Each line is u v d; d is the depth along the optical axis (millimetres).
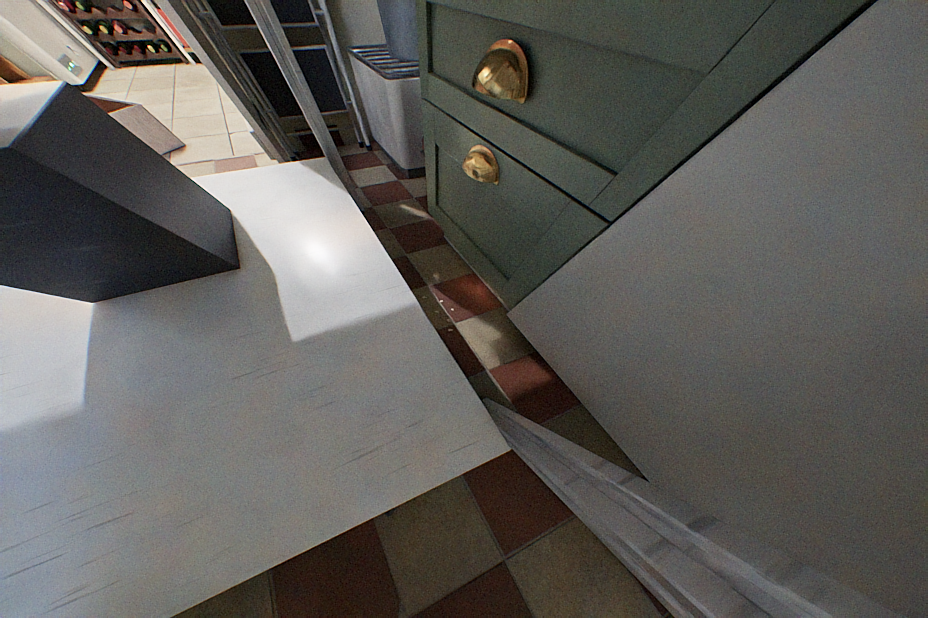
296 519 232
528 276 360
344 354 327
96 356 318
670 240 162
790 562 66
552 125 211
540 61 192
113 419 277
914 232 90
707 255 149
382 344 336
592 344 294
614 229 193
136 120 929
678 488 292
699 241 149
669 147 146
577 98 182
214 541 223
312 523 231
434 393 300
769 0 96
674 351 202
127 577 209
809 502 170
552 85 193
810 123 97
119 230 276
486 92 221
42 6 1421
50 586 206
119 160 285
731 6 104
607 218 204
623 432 335
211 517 232
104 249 291
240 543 222
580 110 185
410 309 369
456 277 688
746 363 160
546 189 245
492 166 294
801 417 149
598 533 119
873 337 110
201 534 225
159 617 197
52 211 236
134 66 1734
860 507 147
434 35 282
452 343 571
